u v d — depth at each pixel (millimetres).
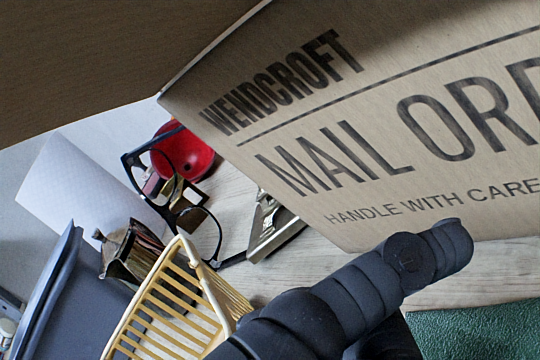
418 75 158
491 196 206
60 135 534
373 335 123
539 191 192
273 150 229
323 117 195
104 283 439
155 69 171
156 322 474
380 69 161
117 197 581
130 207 595
